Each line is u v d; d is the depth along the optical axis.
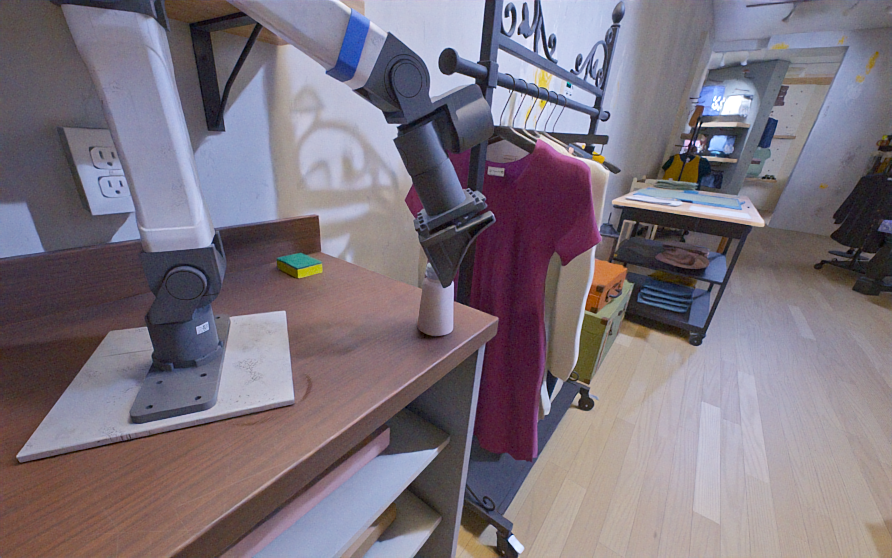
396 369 0.462
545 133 0.954
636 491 1.349
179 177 0.339
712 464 1.493
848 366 2.306
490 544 1.135
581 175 0.738
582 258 0.846
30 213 0.489
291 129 0.745
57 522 0.263
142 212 0.336
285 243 0.789
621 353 2.253
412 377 0.449
